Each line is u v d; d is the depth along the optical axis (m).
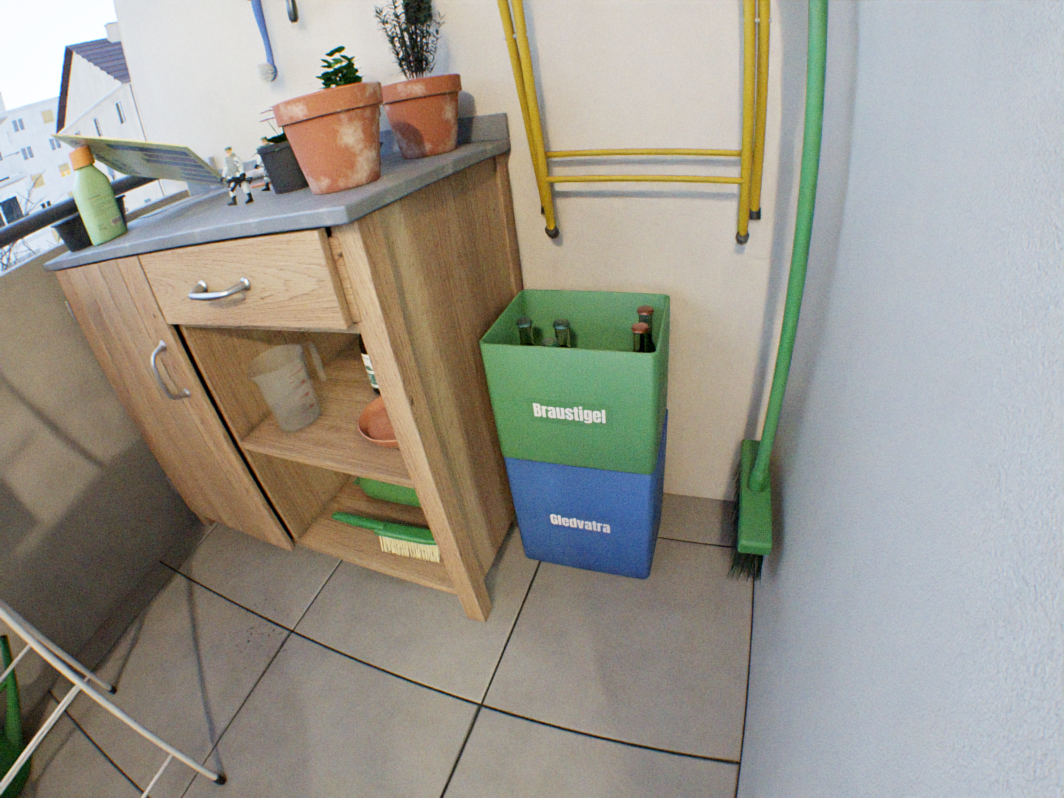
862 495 0.421
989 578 0.193
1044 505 0.159
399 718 0.838
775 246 0.846
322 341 1.144
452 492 0.828
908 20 0.292
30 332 0.820
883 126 0.386
